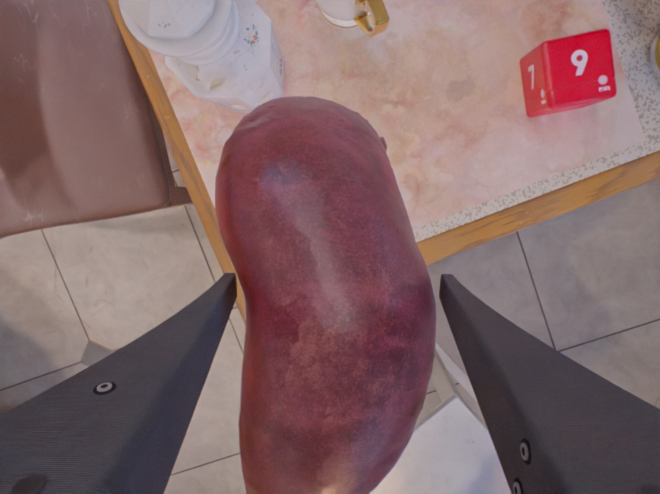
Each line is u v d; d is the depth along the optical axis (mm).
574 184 489
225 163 157
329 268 134
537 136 483
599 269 1236
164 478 91
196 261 1291
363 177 147
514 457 89
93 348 1339
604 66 415
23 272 1322
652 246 1221
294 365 134
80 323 1332
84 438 79
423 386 148
